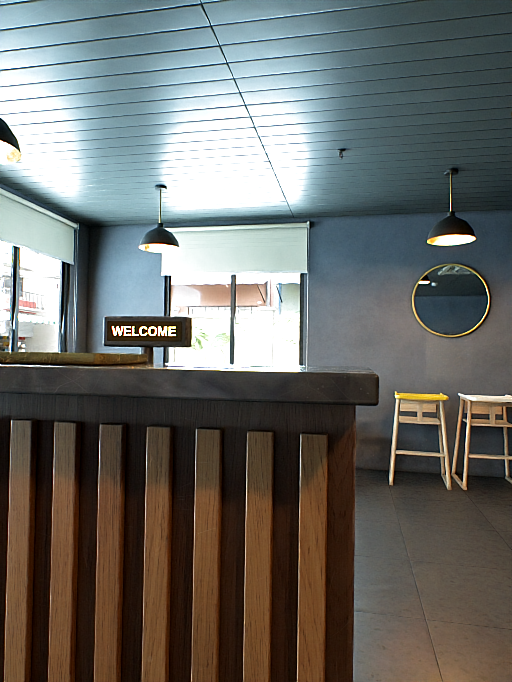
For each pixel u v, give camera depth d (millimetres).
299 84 2490
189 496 566
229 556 555
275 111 2770
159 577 558
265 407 552
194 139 3150
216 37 2130
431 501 3723
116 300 5310
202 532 550
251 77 2434
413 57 2249
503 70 2341
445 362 4629
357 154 3349
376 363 4754
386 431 4718
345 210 4653
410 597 2240
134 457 581
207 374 473
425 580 2412
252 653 535
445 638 1919
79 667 588
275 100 2652
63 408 601
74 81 2493
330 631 531
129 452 583
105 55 2270
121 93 2602
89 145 3268
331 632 531
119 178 3884
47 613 598
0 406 618
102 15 1999
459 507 3586
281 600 542
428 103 2657
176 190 4151
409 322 4703
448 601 2209
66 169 3709
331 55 2244
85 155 3437
